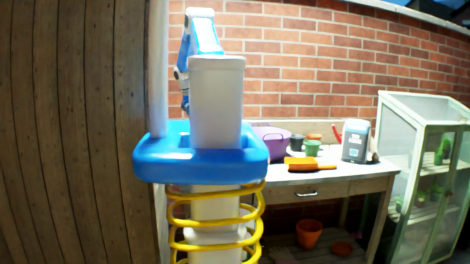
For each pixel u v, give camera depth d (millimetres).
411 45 1831
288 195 1386
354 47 1779
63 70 973
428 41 1844
